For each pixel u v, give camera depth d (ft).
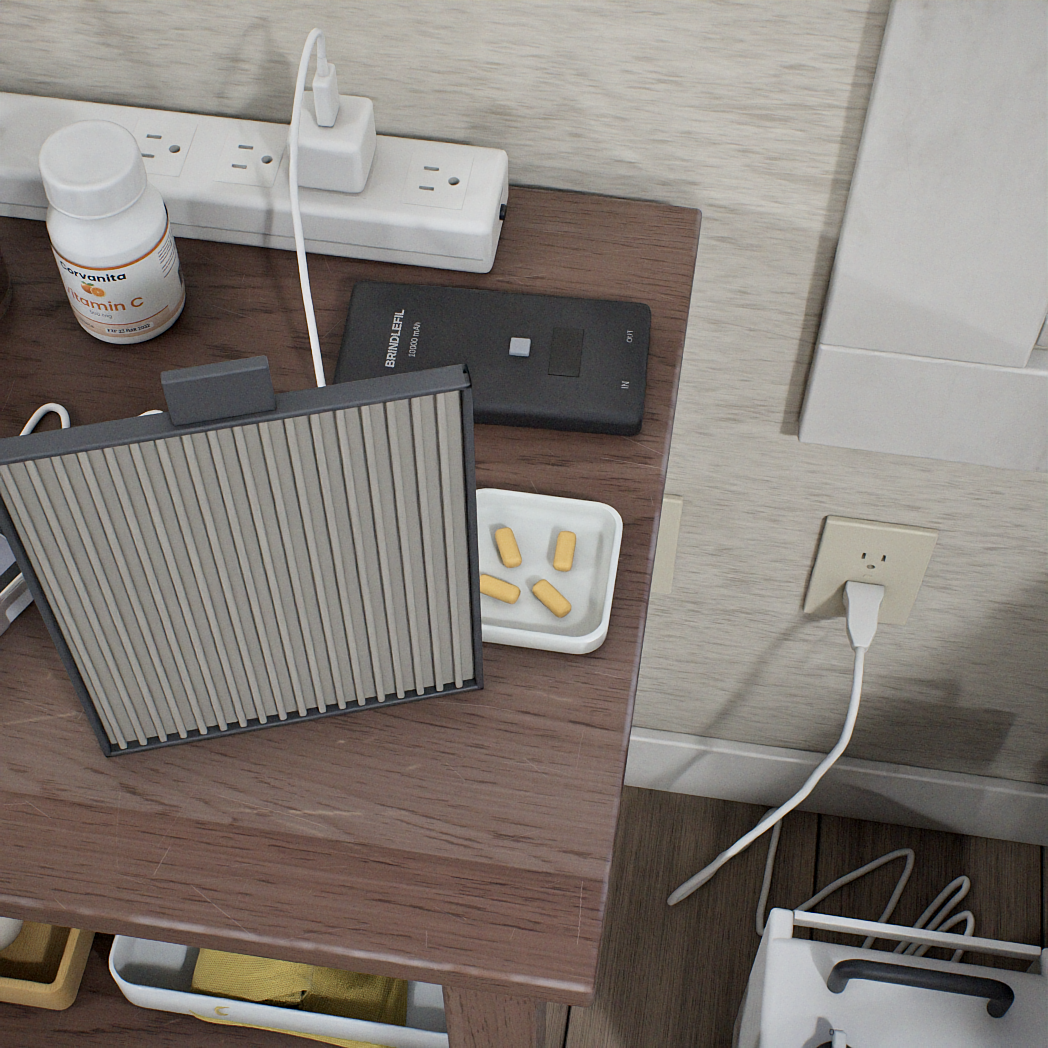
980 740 4.344
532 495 2.485
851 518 3.630
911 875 4.654
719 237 3.005
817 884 4.641
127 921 2.201
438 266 2.758
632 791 4.785
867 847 4.697
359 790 2.290
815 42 2.625
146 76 2.900
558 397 2.570
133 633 2.096
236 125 2.788
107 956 3.858
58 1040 3.758
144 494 1.872
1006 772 4.463
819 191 2.878
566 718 2.346
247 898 2.210
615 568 2.421
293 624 2.154
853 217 2.832
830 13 2.576
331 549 2.033
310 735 2.332
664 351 2.684
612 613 2.434
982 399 3.161
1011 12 2.453
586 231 2.816
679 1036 4.422
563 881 2.222
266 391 1.760
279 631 2.161
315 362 2.602
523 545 2.482
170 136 2.774
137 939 3.858
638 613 2.434
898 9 2.479
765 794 4.698
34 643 2.408
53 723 2.342
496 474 2.560
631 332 2.637
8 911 2.239
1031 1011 3.627
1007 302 2.941
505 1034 2.618
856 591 3.779
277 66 2.835
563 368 2.598
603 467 2.567
